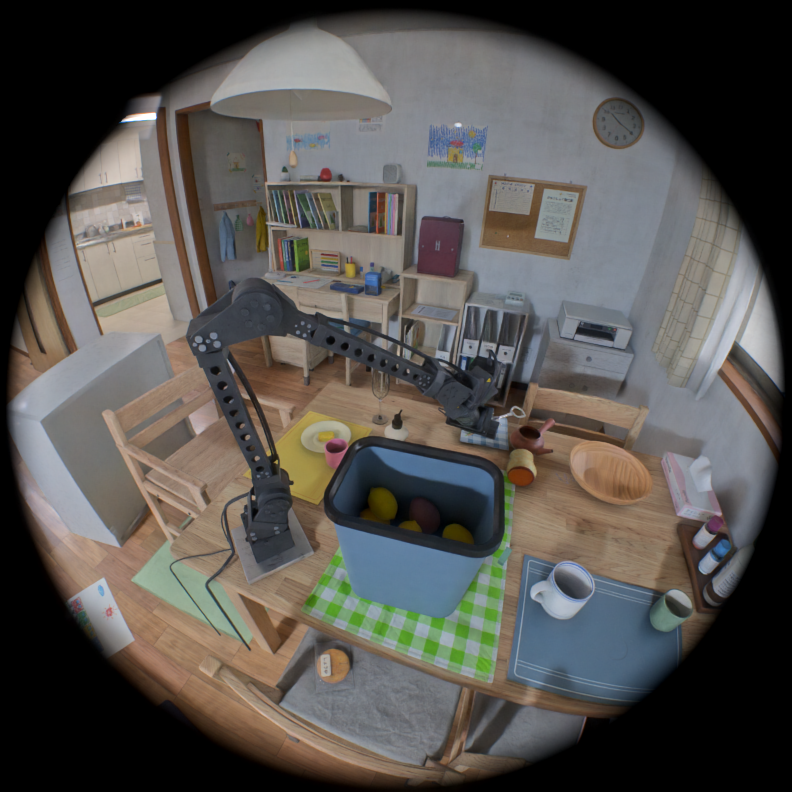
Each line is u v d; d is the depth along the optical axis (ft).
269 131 7.722
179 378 3.911
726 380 3.393
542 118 5.927
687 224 4.912
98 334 8.246
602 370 6.782
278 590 2.216
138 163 14.098
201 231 10.291
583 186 6.276
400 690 2.438
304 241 8.710
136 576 4.353
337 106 2.586
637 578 2.327
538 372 7.532
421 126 6.716
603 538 2.636
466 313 7.474
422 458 2.085
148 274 15.800
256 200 12.624
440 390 2.195
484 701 2.370
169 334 11.306
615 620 2.061
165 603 4.117
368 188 7.699
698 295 3.729
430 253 7.182
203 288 11.062
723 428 3.390
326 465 3.212
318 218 7.989
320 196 7.578
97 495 4.319
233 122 10.430
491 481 1.965
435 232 6.905
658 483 3.154
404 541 1.572
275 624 4.067
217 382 1.647
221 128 10.069
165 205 9.887
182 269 10.628
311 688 2.412
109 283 13.991
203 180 10.120
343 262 8.892
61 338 7.558
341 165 7.673
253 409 7.884
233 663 3.623
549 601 2.057
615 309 7.315
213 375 1.620
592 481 3.138
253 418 7.600
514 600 2.220
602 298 7.301
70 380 4.068
